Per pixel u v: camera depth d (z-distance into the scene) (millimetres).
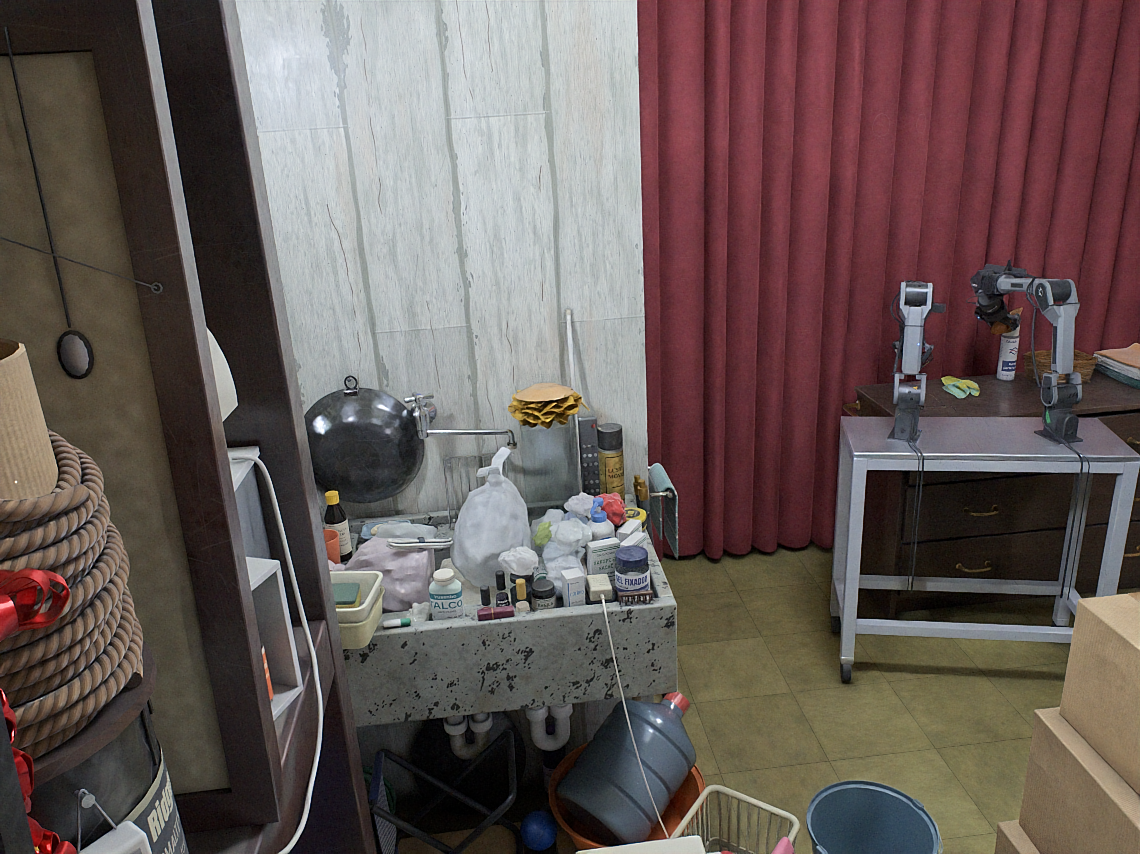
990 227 3107
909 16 2831
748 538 3412
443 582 1610
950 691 2639
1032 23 2824
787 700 2640
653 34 2727
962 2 2795
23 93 616
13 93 615
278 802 773
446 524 2049
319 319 1892
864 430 2605
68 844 473
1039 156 3004
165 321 658
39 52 608
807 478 3350
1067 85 2920
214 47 867
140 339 666
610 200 1870
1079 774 1555
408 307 1903
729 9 2724
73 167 631
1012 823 1781
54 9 599
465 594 1794
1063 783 1606
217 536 704
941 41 2866
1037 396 2912
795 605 3124
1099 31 2878
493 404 1996
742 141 2876
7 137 621
